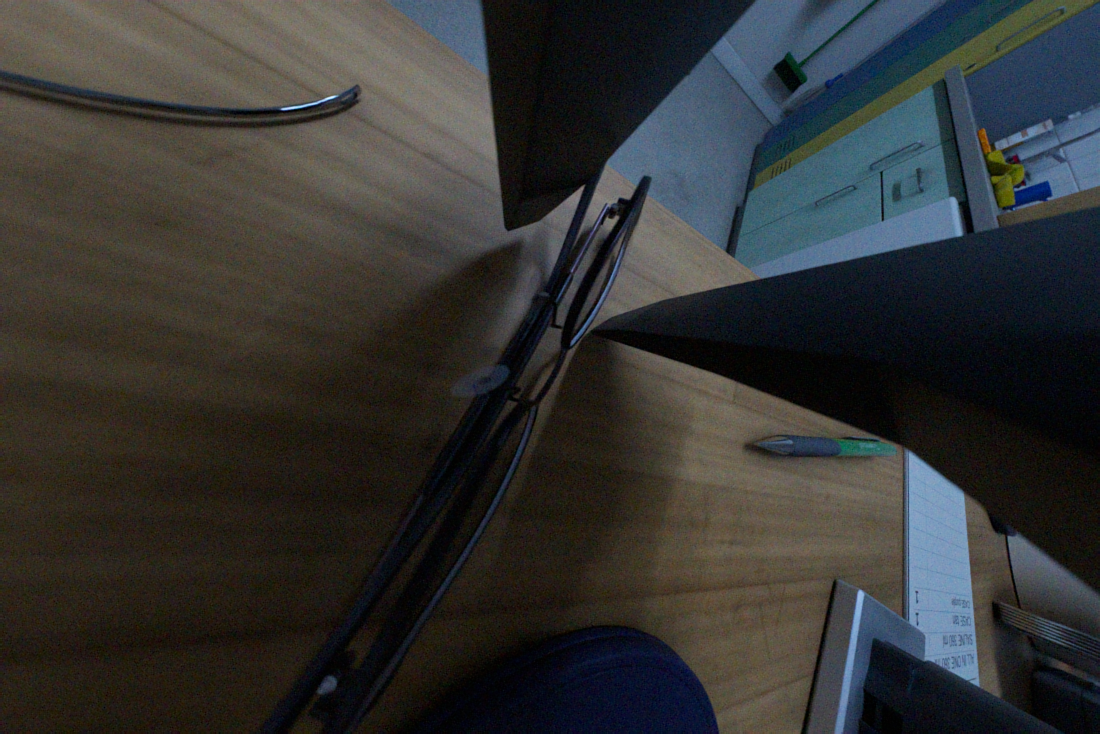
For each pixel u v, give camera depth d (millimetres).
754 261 1424
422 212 61
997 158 910
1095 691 273
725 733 81
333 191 54
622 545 74
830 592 120
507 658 57
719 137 1887
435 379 58
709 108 1878
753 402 112
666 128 1605
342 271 53
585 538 69
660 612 76
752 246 1489
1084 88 1060
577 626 65
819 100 1740
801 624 106
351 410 50
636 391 83
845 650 105
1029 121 1180
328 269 52
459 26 1052
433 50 68
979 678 199
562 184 53
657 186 1489
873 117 1346
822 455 116
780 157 1770
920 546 173
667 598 78
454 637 53
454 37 1035
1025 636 289
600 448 75
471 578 56
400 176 60
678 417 90
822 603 115
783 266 1201
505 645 57
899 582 156
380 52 62
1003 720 89
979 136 938
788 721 95
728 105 2018
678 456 88
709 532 90
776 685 95
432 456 56
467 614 55
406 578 51
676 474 86
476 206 67
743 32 1887
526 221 64
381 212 57
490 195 70
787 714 95
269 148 50
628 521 75
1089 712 245
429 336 58
